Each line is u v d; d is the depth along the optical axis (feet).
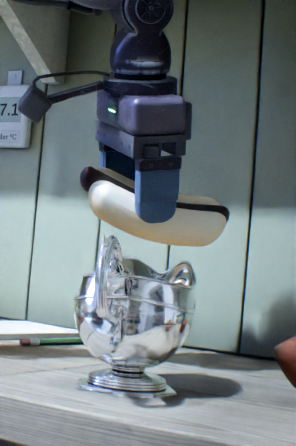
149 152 2.630
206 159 3.436
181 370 2.740
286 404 2.226
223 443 1.754
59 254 3.787
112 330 2.126
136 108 2.600
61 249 3.784
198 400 2.205
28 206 3.913
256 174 3.306
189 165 3.477
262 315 3.223
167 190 2.672
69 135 3.830
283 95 3.278
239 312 3.280
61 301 3.752
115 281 2.234
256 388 2.470
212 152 3.425
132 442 1.876
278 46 3.311
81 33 3.856
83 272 3.706
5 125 3.974
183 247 3.449
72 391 2.199
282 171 3.246
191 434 1.801
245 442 1.737
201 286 3.384
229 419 1.975
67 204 3.794
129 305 2.196
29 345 3.046
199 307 3.377
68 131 3.836
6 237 3.964
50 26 3.787
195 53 3.518
